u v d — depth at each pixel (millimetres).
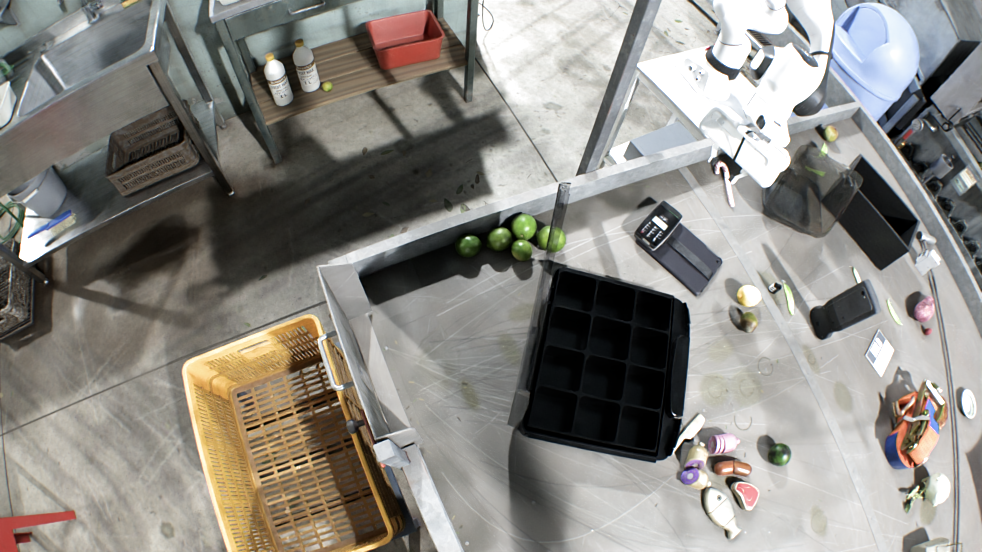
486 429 894
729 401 937
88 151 1753
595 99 2260
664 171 1175
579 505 841
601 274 1044
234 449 1217
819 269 1096
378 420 767
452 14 2141
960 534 781
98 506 1323
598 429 899
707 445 897
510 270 1035
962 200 1510
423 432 884
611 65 2392
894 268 1125
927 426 801
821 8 702
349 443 1329
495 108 2183
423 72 1908
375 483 1048
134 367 1566
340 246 1833
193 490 1407
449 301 998
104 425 1456
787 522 826
